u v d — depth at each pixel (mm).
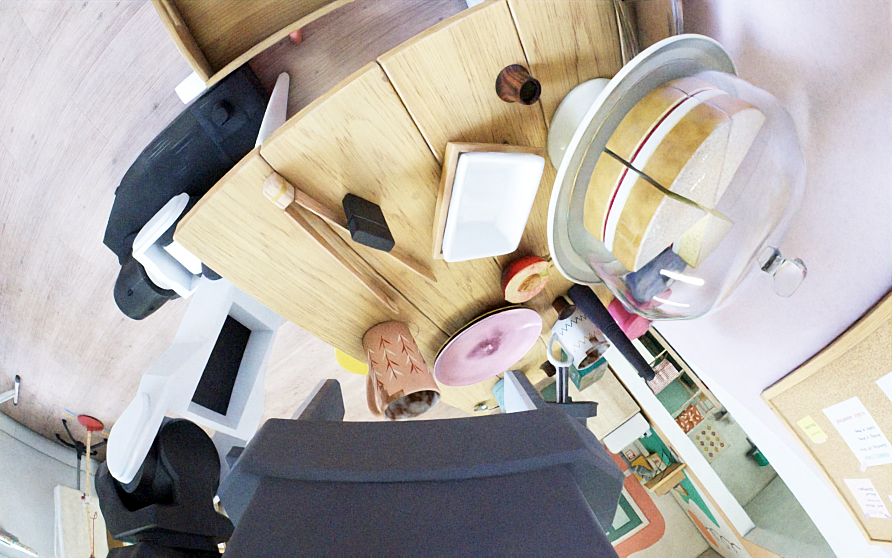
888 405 253
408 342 412
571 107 334
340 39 765
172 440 270
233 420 356
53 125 389
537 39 280
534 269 443
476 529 56
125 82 498
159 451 244
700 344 882
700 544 3053
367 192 304
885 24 116
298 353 1415
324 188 280
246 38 350
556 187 247
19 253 426
